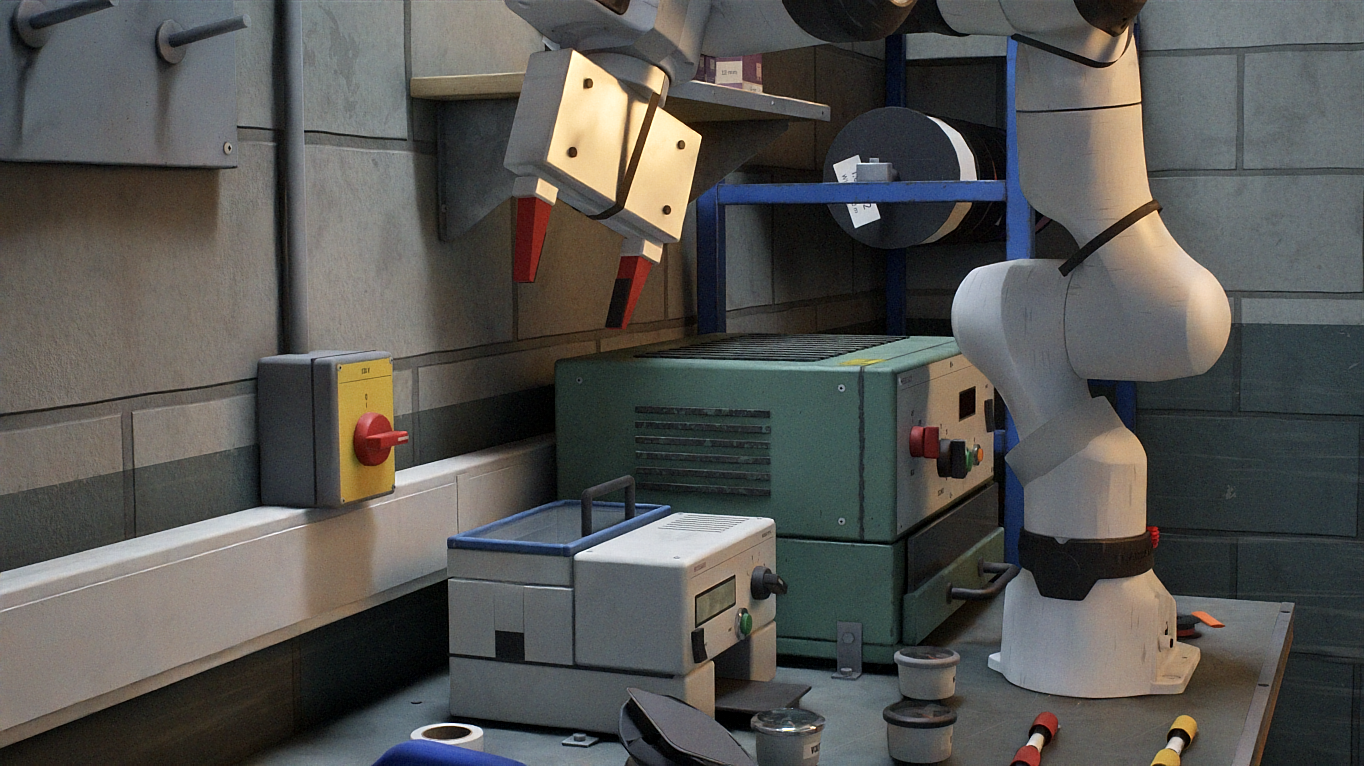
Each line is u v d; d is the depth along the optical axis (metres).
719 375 1.666
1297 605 2.872
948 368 1.790
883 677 1.626
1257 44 2.829
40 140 1.149
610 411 1.712
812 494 1.639
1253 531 2.890
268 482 1.401
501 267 1.781
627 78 1.055
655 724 1.264
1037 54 1.504
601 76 1.043
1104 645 1.551
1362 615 2.834
